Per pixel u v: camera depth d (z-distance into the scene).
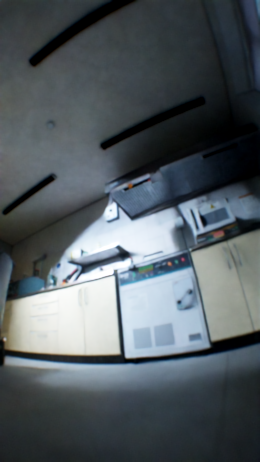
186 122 2.346
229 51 1.322
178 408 0.332
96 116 2.195
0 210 3.455
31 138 2.311
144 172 2.198
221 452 0.140
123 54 1.549
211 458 0.133
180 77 1.797
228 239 1.435
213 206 1.774
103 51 1.501
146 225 2.779
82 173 2.999
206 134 2.513
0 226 3.894
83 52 1.483
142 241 2.692
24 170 2.759
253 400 0.265
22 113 1.971
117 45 1.456
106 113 2.175
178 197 2.626
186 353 1.712
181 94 1.991
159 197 2.595
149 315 1.523
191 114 2.237
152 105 2.121
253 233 1.345
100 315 1.702
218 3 0.914
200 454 0.147
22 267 3.957
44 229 4.122
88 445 0.198
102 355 1.578
